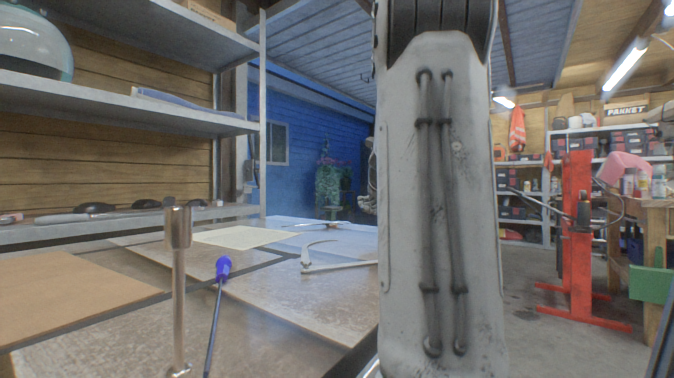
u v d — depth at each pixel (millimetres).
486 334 178
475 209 188
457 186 190
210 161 1536
